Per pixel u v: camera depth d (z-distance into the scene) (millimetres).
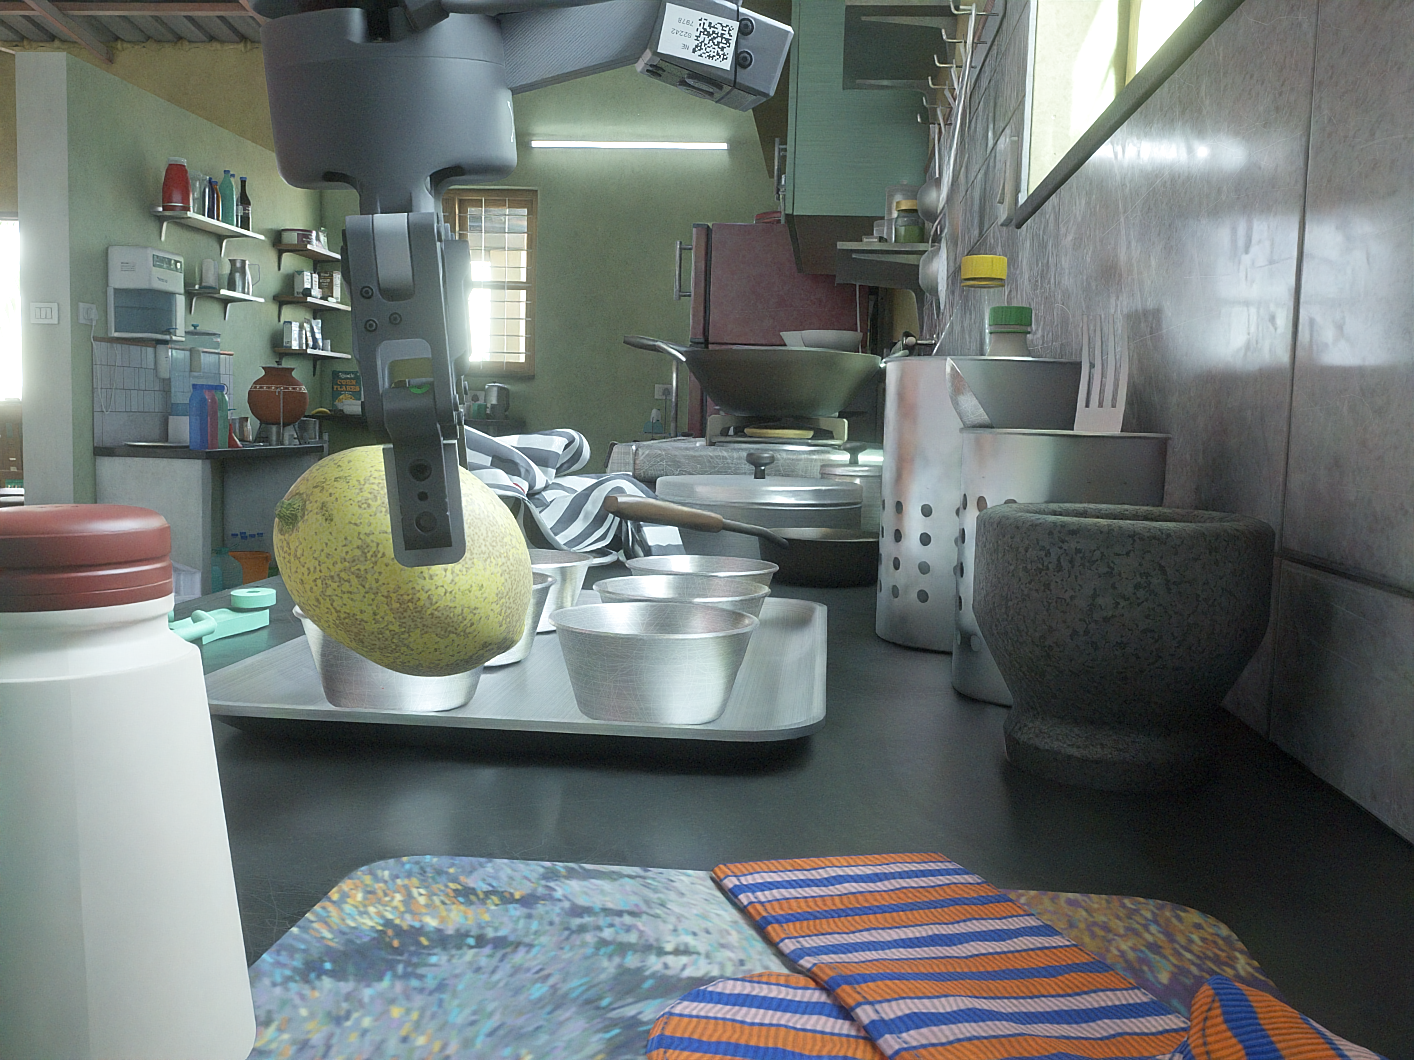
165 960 234
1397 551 433
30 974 222
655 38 401
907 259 2356
